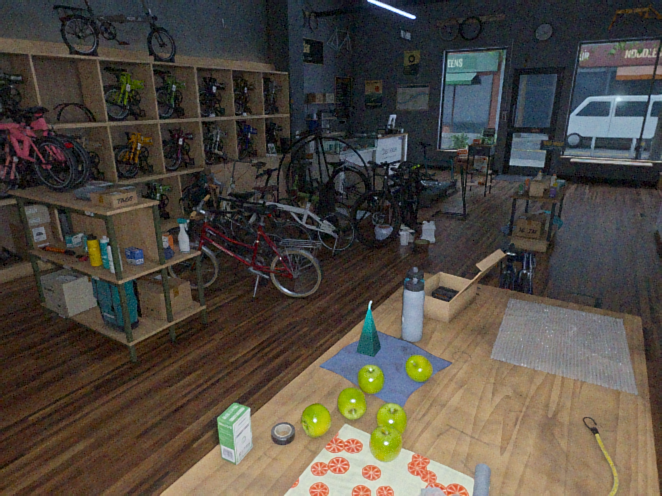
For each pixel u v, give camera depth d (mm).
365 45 11125
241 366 2846
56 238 4625
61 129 4764
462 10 9707
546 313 1690
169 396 2561
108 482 1984
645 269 4418
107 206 2672
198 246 3784
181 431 2288
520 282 3350
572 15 8671
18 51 3984
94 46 4577
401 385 1267
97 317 3167
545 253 4896
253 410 2440
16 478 2008
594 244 5188
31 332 3285
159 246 2905
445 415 1147
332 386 1267
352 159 8095
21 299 3837
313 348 3047
